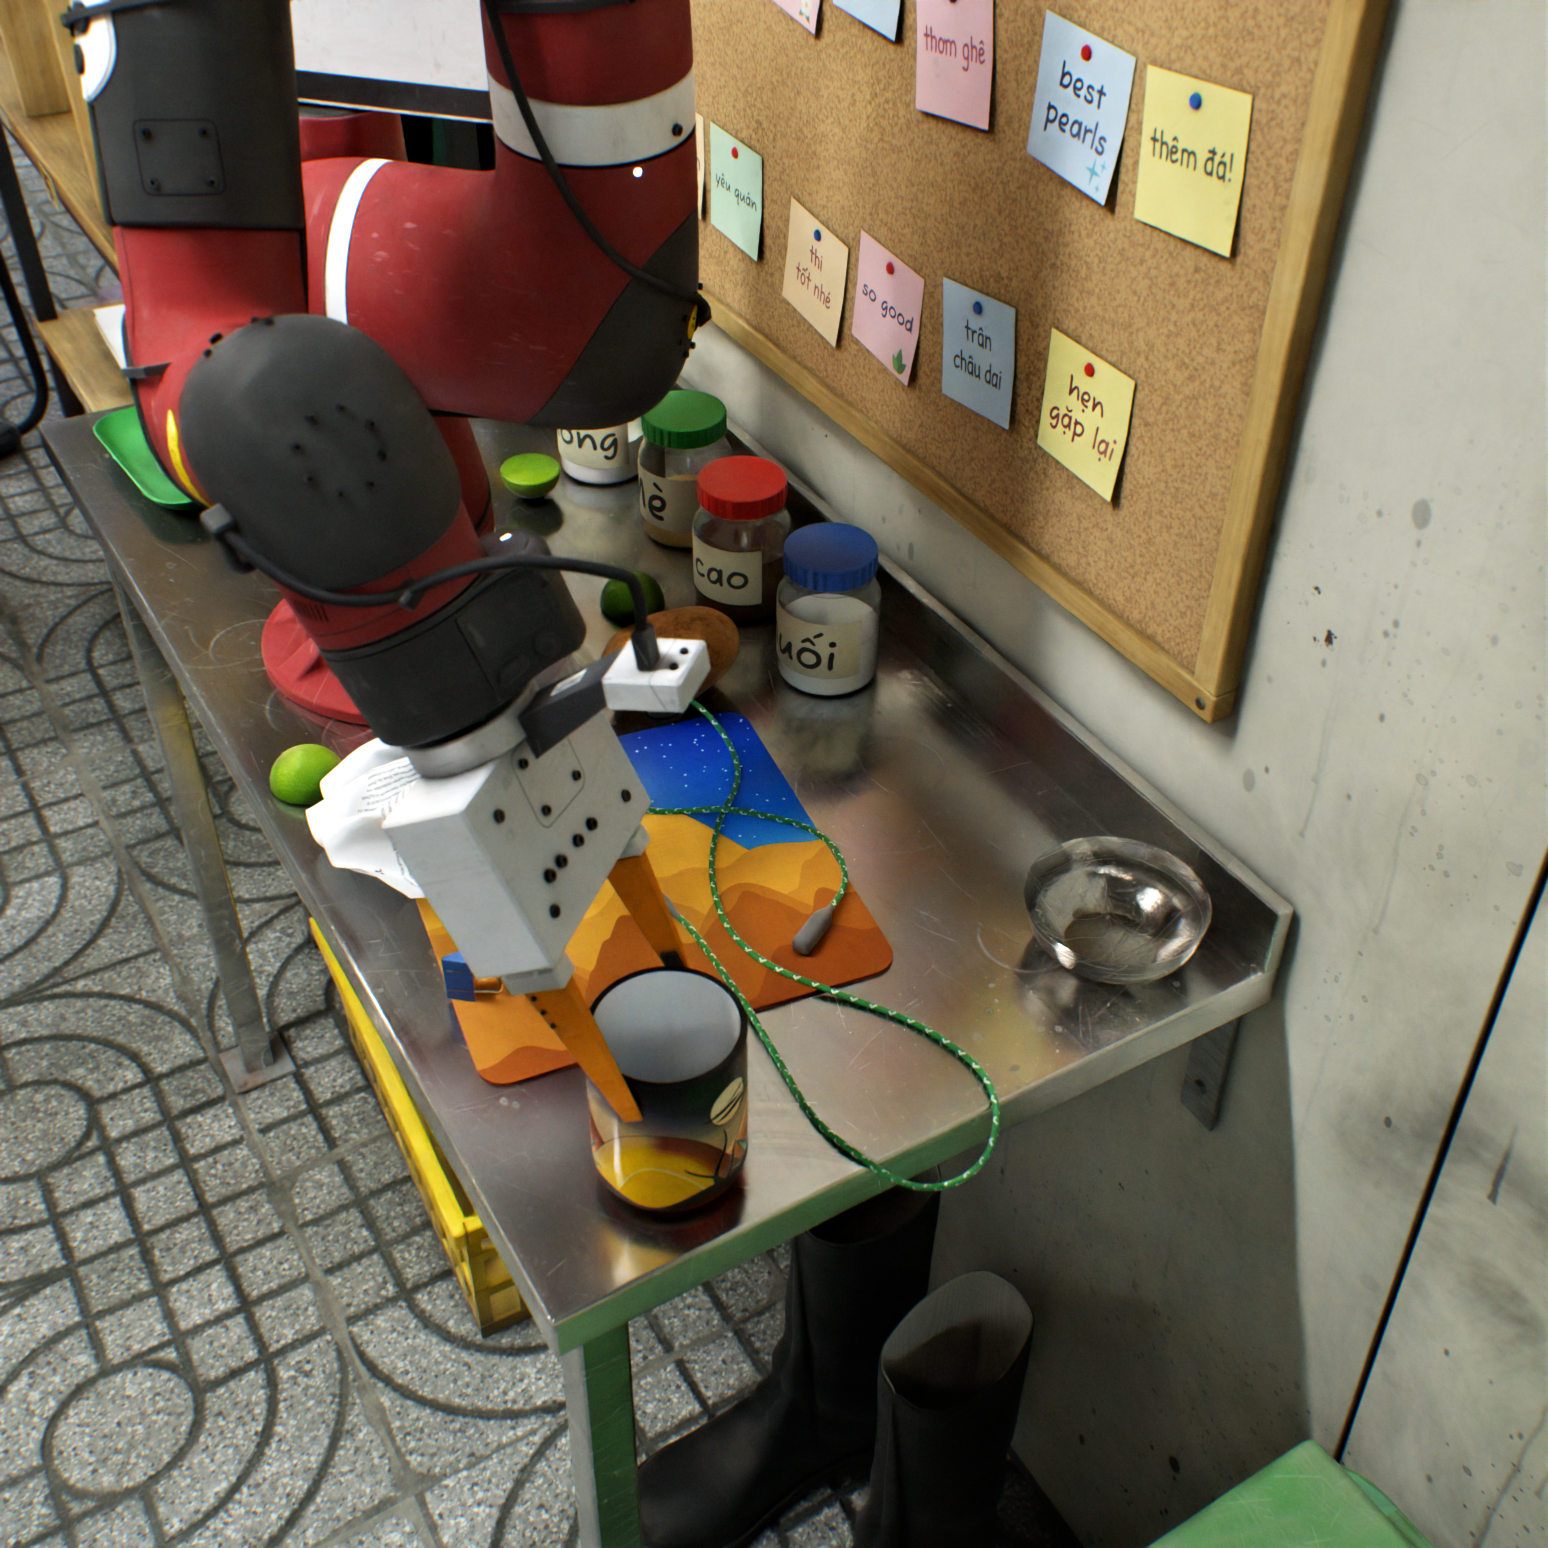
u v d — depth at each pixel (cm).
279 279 85.4
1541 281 78.7
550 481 146.9
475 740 79.4
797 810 119.1
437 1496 167.7
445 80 104.0
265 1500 167.5
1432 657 90.7
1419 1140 103.8
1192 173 92.7
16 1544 164.7
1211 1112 119.9
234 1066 205.7
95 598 276.8
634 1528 109.2
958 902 112.9
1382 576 91.9
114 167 81.8
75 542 288.5
